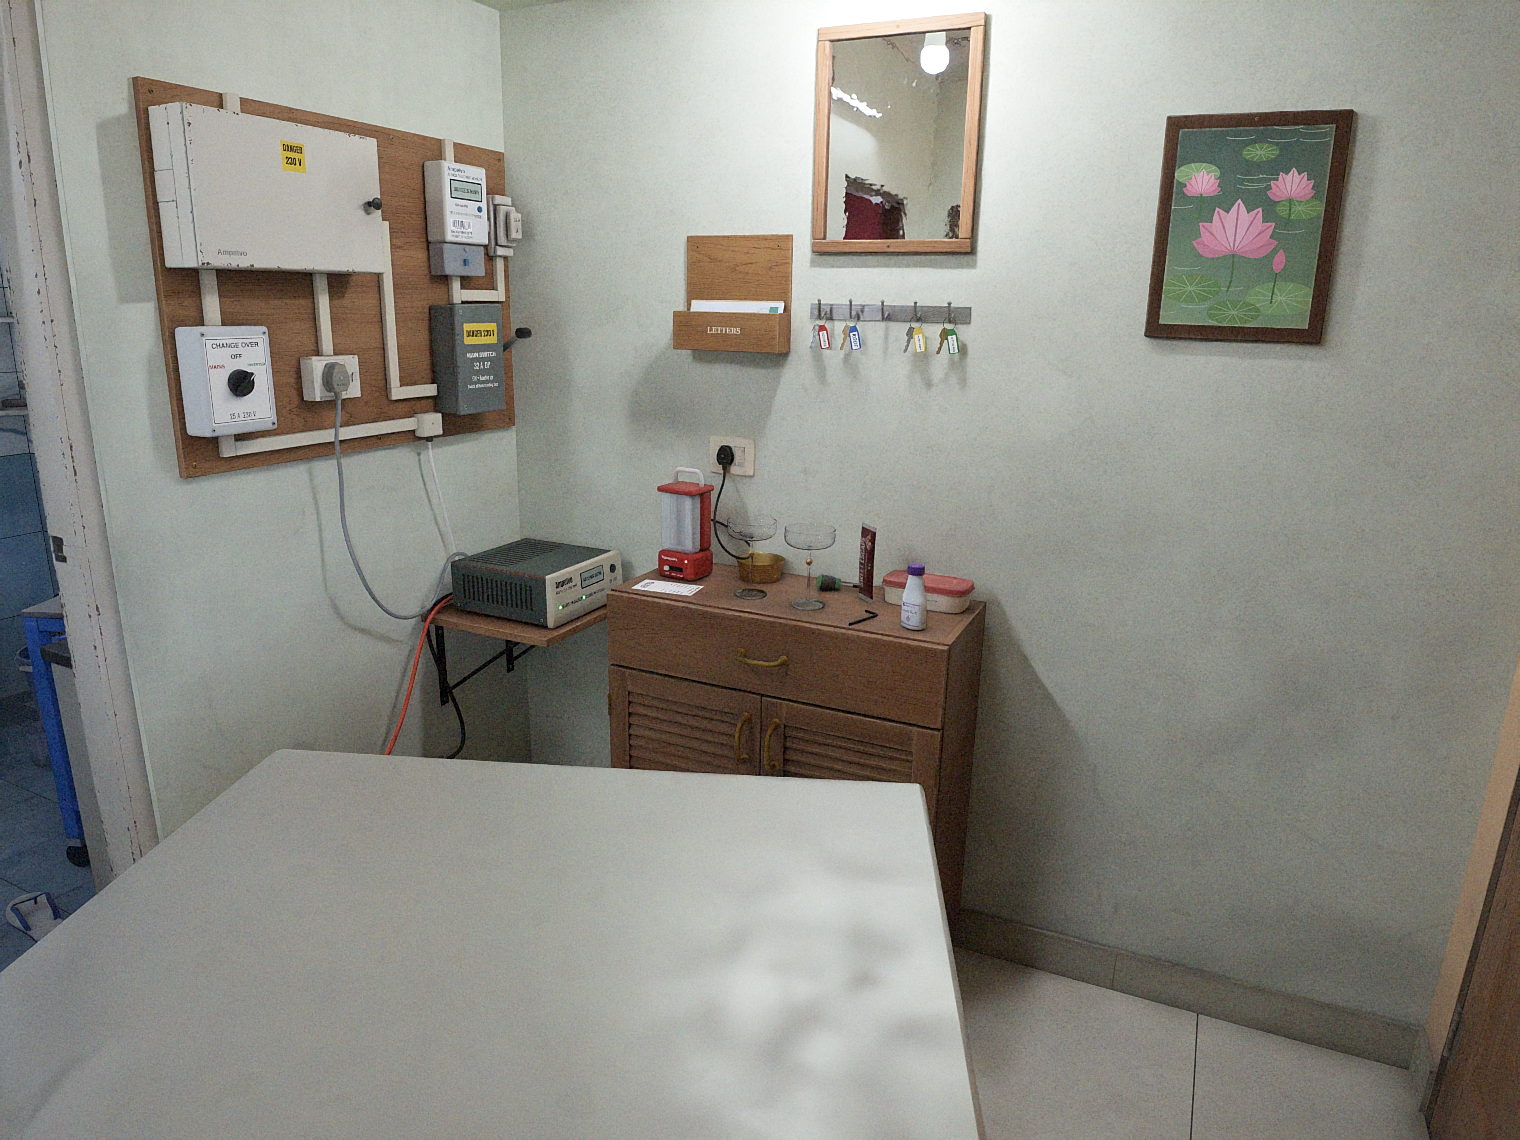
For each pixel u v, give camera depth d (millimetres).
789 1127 578
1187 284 1727
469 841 883
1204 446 1791
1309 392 1696
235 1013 657
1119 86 1713
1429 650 1705
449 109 2122
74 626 1596
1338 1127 1737
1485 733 1695
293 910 774
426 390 2134
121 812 1669
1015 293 1874
